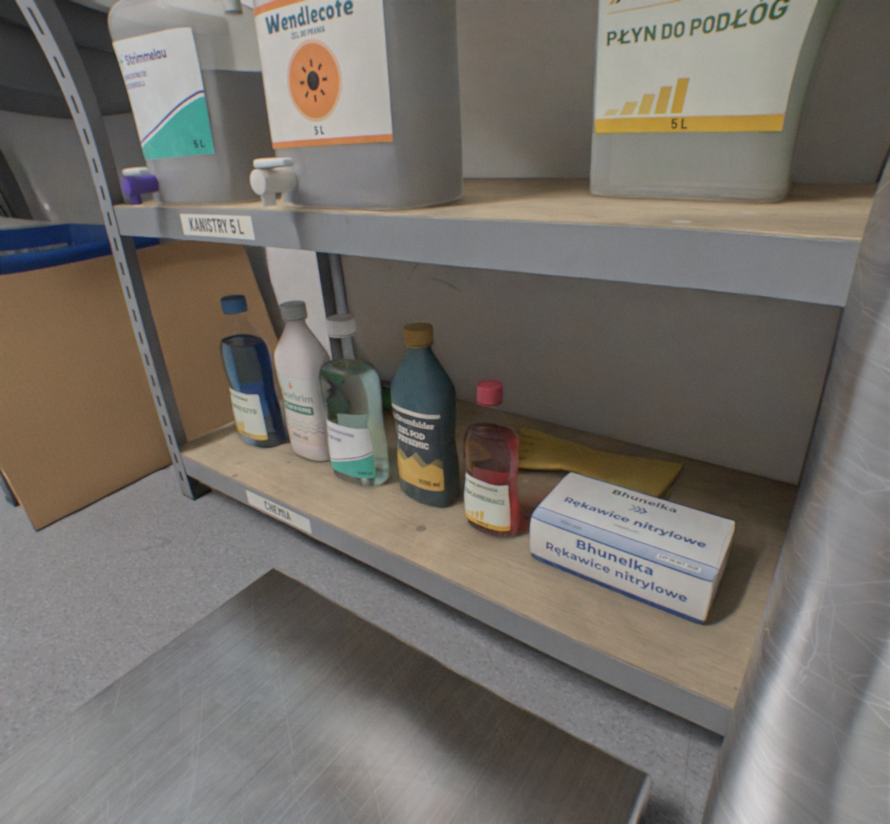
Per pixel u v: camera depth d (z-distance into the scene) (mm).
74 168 1750
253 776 488
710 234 368
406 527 774
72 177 1780
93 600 805
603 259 417
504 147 899
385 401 1081
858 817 99
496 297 1015
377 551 746
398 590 805
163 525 970
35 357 965
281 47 521
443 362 1150
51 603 802
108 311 1064
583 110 806
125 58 666
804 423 793
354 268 1195
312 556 880
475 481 722
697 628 594
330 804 464
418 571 709
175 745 516
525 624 627
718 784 129
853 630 86
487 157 922
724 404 851
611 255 412
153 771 495
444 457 777
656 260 395
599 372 952
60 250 1072
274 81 544
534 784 473
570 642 596
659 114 495
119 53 671
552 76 812
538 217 446
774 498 796
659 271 397
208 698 563
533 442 941
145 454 1116
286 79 533
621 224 402
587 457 893
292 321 859
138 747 516
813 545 90
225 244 1263
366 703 554
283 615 665
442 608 770
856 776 96
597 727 601
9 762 523
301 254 1276
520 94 850
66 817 476
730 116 463
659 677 545
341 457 857
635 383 922
